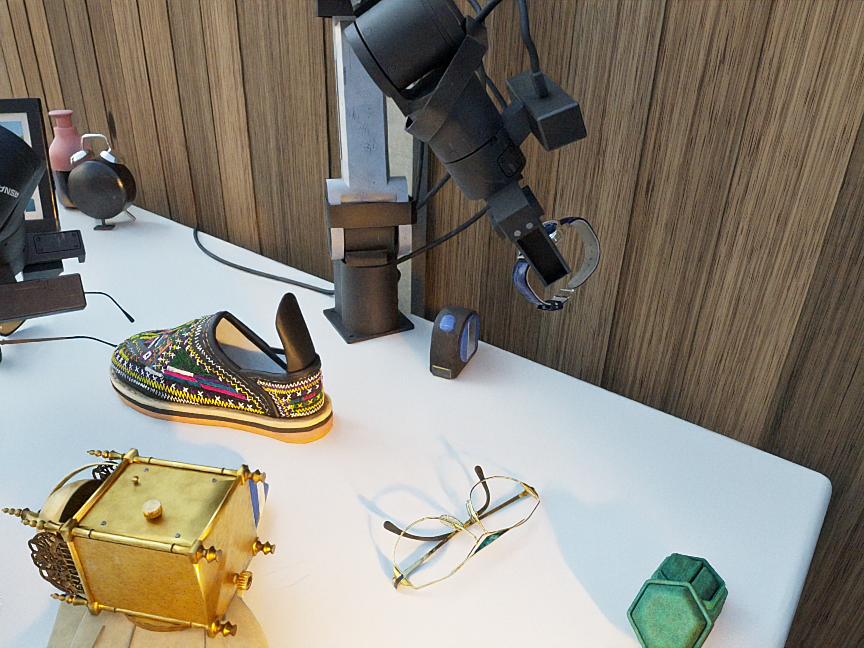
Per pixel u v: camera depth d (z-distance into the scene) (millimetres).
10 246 506
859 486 658
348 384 691
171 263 960
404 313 839
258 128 1040
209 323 604
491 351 760
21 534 492
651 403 776
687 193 659
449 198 853
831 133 561
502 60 733
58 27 1319
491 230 831
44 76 1436
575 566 484
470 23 457
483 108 467
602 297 764
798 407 669
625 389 793
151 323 797
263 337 774
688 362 729
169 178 1259
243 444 599
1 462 564
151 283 898
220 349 596
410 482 560
